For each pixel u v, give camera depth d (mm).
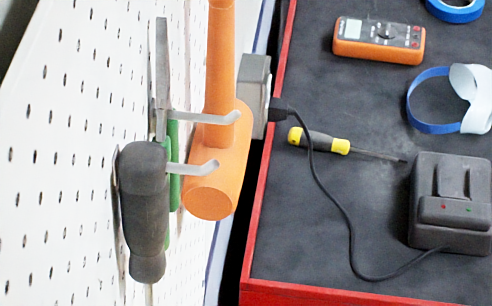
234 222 1934
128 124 666
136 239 659
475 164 1869
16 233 447
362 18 2248
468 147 1978
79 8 509
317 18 2245
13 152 429
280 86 2063
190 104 945
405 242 1809
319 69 2127
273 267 1763
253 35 1868
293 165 1933
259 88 1641
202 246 1184
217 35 852
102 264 636
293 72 2118
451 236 1766
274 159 1943
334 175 1918
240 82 1639
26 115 441
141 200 634
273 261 1772
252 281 1721
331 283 1742
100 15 554
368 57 2143
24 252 463
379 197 1882
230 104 905
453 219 1747
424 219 1754
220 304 1840
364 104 2056
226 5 830
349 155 1955
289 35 2177
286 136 1987
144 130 726
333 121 2019
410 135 1997
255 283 1718
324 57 2154
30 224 467
